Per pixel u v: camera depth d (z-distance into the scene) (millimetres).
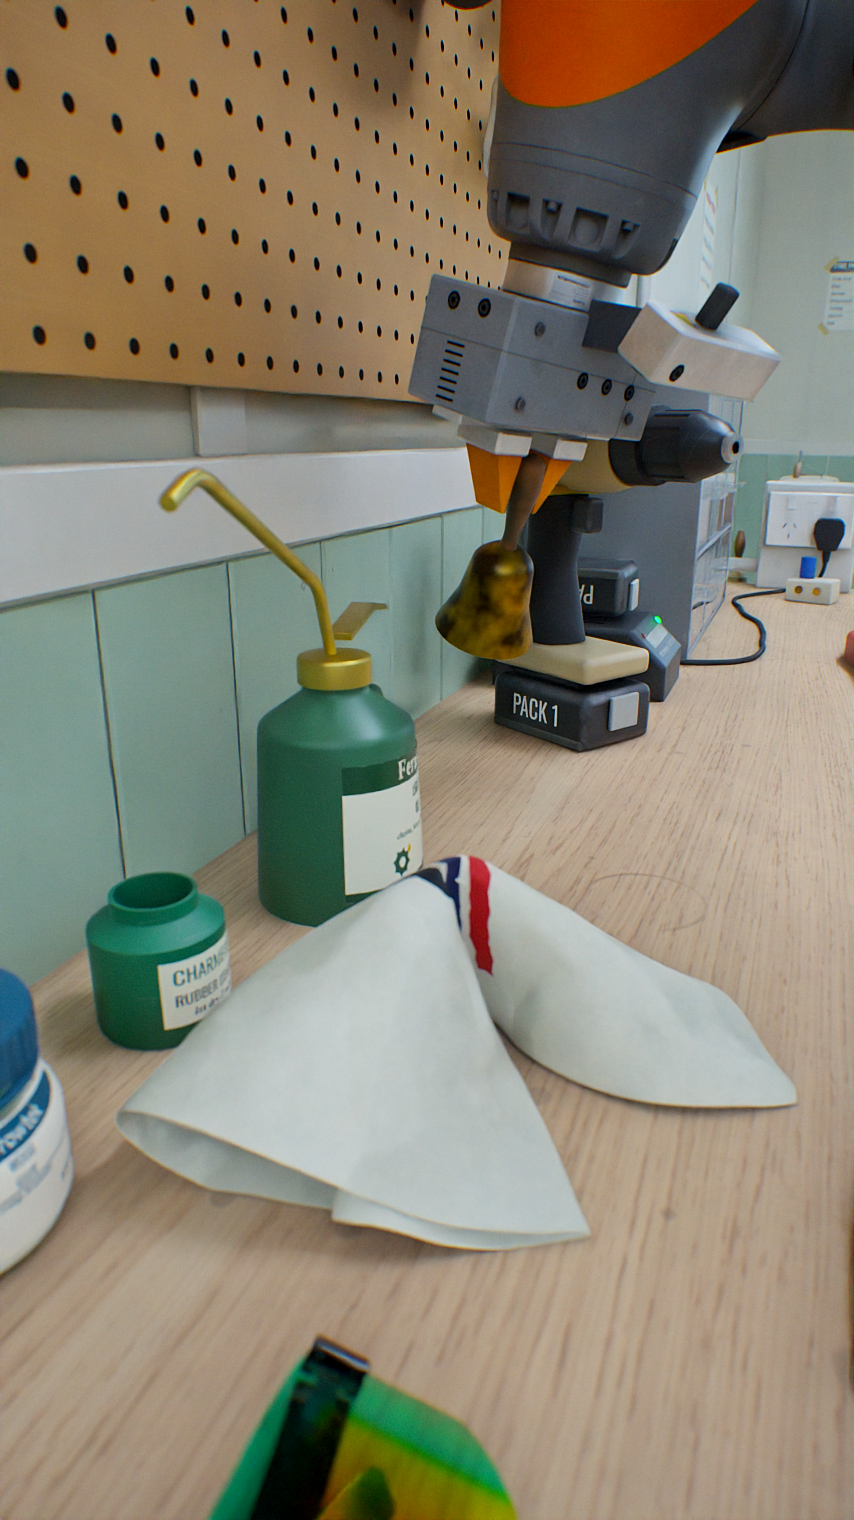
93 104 328
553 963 319
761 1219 268
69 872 396
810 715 755
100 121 332
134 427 406
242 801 526
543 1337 233
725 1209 272
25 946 377
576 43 393
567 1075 324
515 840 521
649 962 338
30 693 364
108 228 343
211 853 496
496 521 872
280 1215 269
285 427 520
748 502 3411
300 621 554
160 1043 340
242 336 430
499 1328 235
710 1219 268
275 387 462
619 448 597
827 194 3043
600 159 412
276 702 540
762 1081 318
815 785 604
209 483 284
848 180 3011
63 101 315
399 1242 261
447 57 600
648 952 409
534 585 688
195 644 460
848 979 388
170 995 335
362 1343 231
